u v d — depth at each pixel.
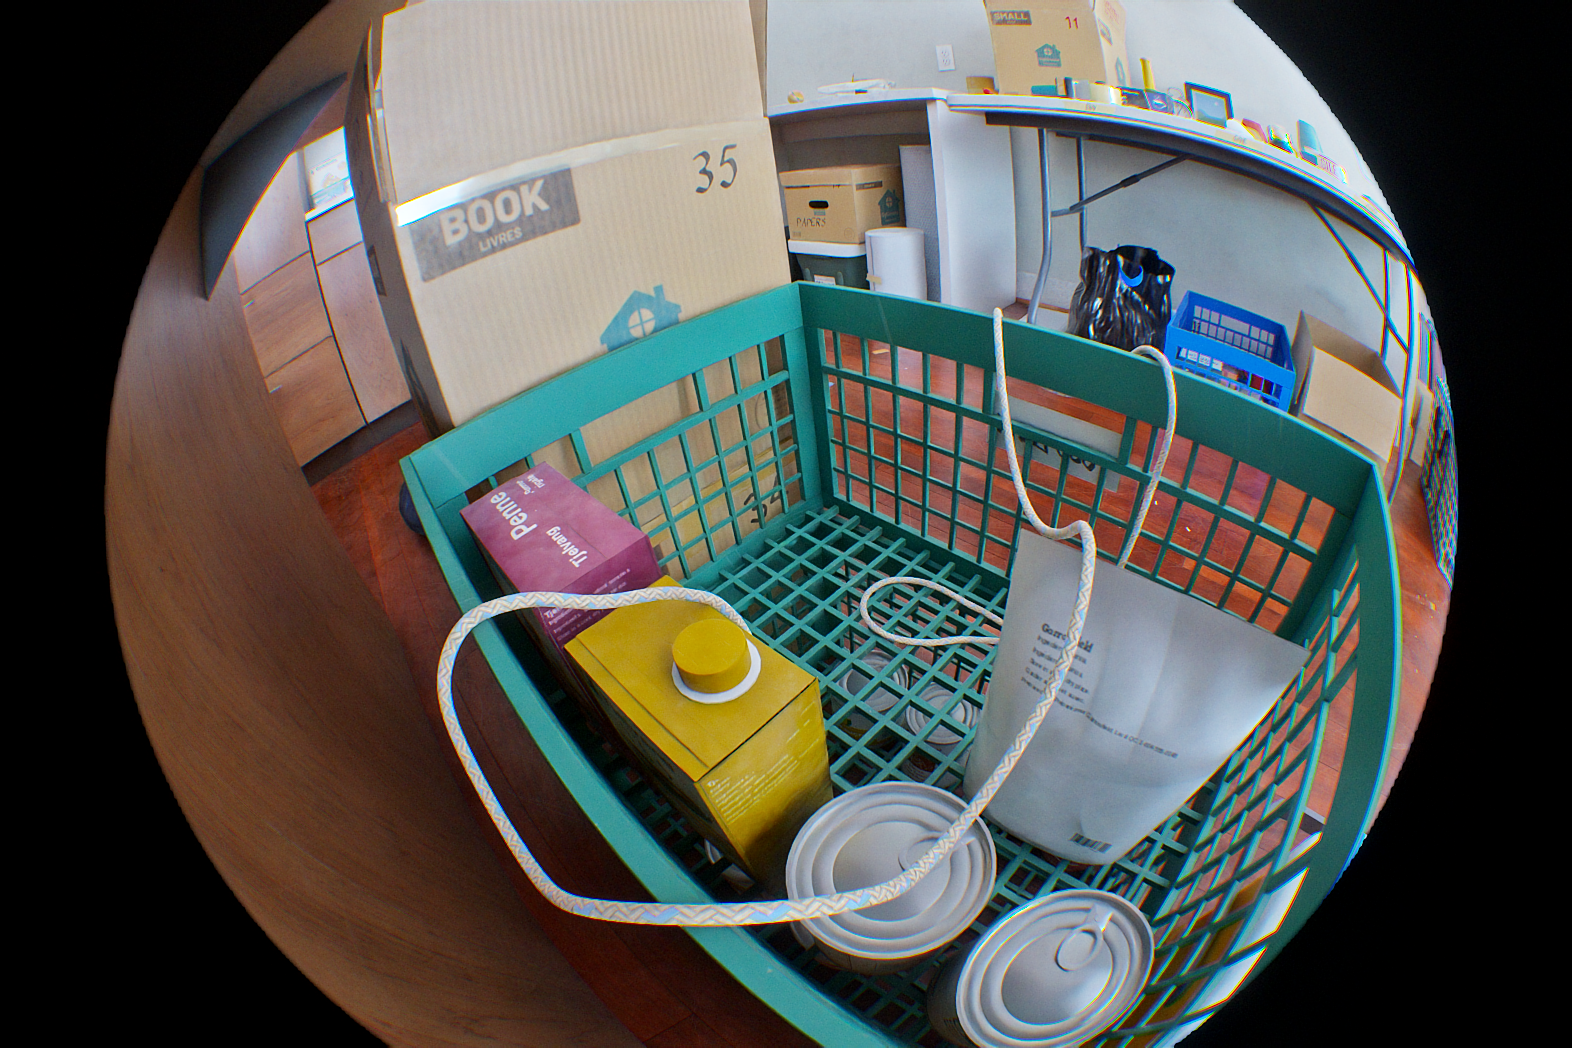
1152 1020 0.136
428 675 0.753
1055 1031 0.102
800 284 0.456
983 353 0.361
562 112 0.282
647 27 0.284
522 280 0.322
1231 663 0.151
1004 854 0.454
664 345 0.392
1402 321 0.615
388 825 0.296
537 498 0.295
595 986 0.371
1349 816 0.058
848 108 1.492
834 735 0.365
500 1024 0.173
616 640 0.223
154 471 0.147
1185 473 0.282
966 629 0.424
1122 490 0.919
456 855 0.388
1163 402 0.274
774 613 0.468
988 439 0.406
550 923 0.434
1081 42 0.822
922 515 0.491
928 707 0.371
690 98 0.341
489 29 0.208
